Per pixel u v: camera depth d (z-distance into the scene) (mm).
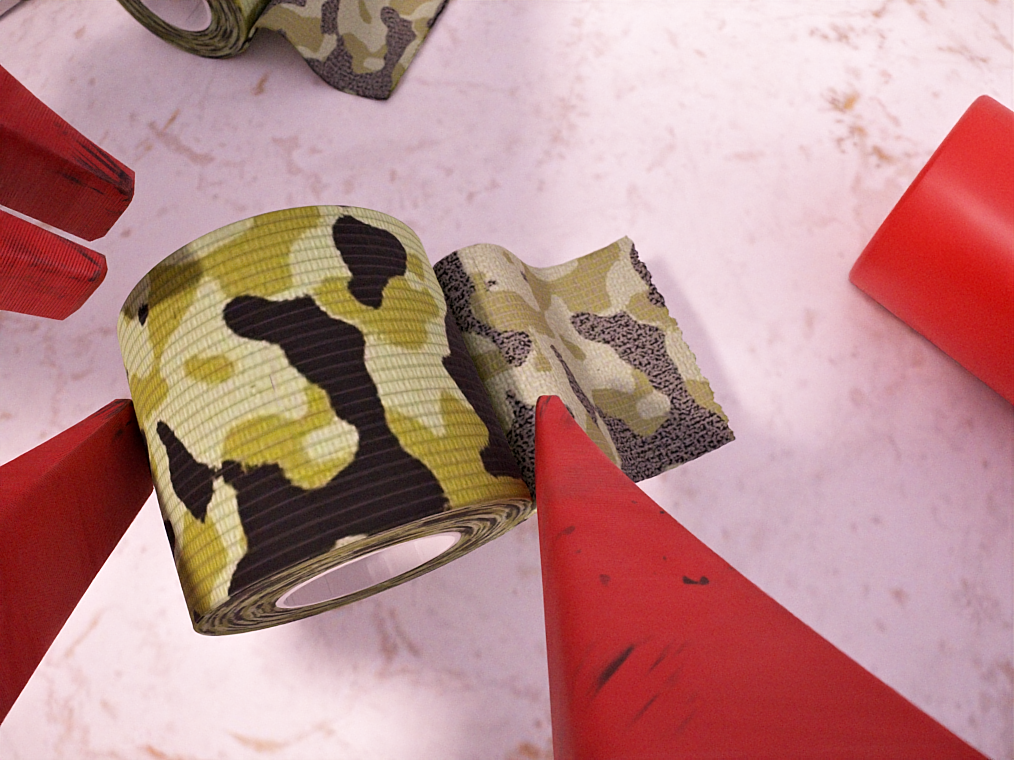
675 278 205
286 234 110
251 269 107
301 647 175
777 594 173
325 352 103
